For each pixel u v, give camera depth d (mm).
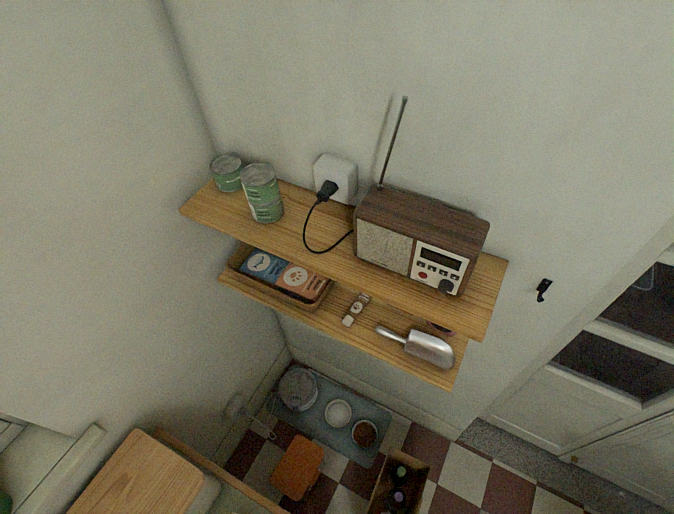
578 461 1683
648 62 442
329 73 656
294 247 811
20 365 722
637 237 610
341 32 591
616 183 563
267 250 823
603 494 1669
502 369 1123
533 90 523
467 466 1743
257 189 772
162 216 905
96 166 716
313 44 629
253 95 780
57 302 744
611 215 604
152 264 932
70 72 620
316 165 782
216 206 891
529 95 530
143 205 844
